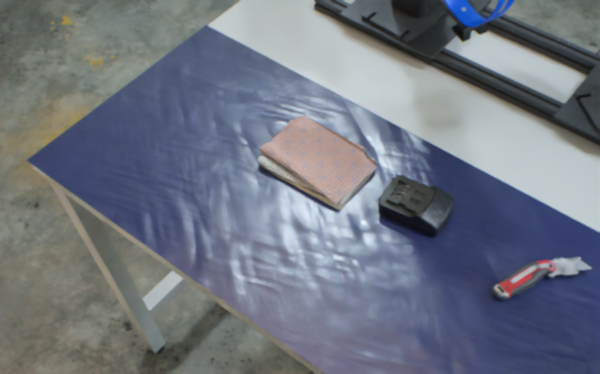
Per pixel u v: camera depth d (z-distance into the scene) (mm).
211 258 1083
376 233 1102
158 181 1172
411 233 1100
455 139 1210
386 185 1155
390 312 1022
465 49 1338
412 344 993
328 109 1256
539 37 1307
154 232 1113
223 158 1197
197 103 1273
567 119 1181
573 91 1268
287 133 1189
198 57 1342
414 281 1051
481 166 1175
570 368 967
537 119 1232
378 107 1257
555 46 1293
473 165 1176
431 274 1057
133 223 1124
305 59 1333
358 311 1024
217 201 1145
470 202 1132
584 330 999
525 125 1224
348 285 1050
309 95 1277
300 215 1125
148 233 1112
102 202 1150
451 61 1276
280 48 1352
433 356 982
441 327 1007
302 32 1377
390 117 1243
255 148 1208
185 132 1233
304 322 1016
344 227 1110
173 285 1775
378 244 1090
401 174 1168
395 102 1263
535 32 1320
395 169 1174
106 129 1242
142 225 1121
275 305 1033
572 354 978
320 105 1262
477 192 1143
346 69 1315
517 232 1096
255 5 1428
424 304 1028
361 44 1353
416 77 1298
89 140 1228
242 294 1045
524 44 1335
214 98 1279
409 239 1094
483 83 1268
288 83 1296
